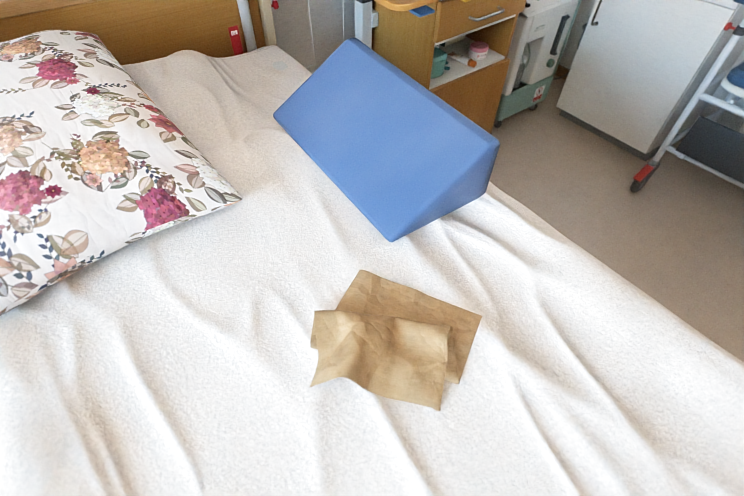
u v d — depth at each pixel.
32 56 0.914
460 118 0.864
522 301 0.768
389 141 0.910
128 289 0.779
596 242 1.784
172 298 0.767
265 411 0.641
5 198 0.716
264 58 1.388
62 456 0.587
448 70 1.701
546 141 2.223
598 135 2.250
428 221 0.860
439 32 1.454
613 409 0.648
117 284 0.786
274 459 0.600
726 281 1.663
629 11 1.841
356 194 0.898
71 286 0.782
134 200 0.776
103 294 0.772
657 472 0.596
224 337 0.718
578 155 2.151
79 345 0.702
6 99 0.827
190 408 0.644
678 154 1.763
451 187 0.826
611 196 1.962
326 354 0.689
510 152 2.164
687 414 0.645
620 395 0.662
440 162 0.842
